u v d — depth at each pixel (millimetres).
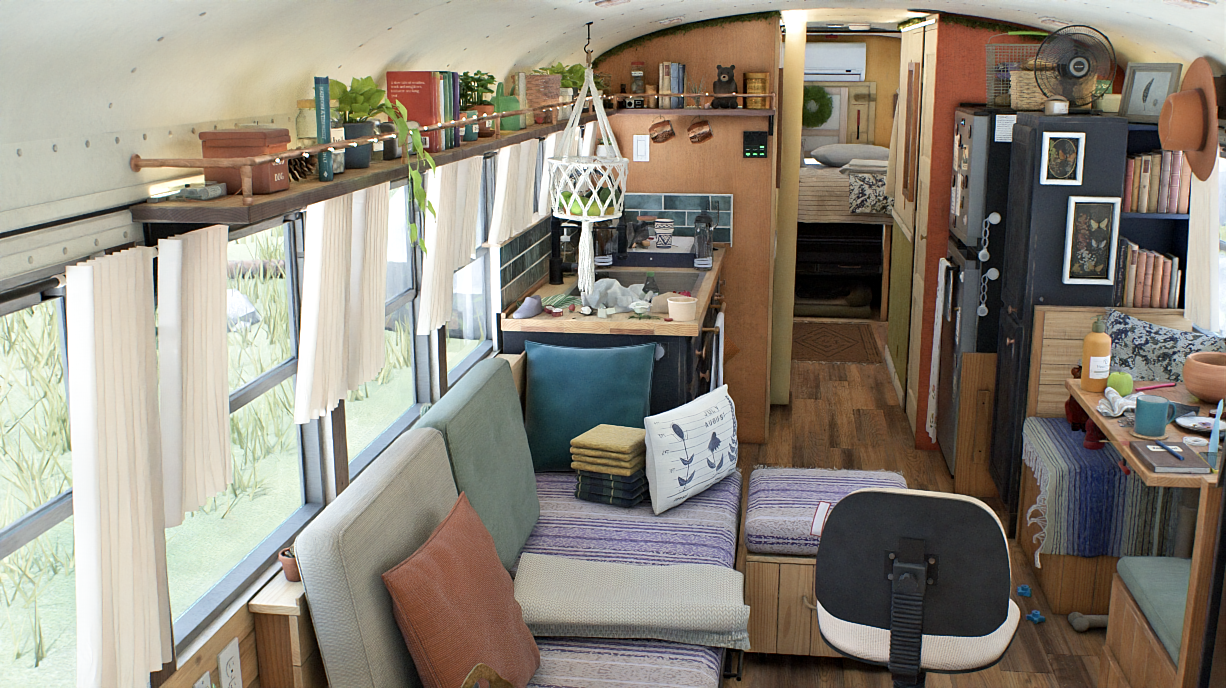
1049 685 3413
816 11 5467
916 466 5299
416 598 2163
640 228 5041
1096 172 4139
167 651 1770
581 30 3961
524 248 4238
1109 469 3724
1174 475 2928
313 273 2254
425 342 3242
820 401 6323
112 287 1545
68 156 1541
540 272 4527
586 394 3777
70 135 1543
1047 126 4127
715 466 3612
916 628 2479
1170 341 3946
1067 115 4225
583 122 4360
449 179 3071
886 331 7966
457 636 2208
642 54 5293
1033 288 4260
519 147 3846
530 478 3319
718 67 5170
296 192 1858
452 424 2757
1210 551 2481
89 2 1314
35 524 1571
